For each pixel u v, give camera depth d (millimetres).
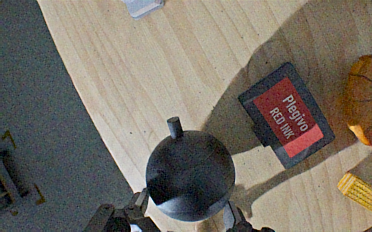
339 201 220
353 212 218
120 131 270
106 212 135
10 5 1322
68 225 1563
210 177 160
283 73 198
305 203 231
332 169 217
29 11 1280
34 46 1315
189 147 171
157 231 118
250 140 234
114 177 1334
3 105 1511
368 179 207
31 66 1352
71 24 261
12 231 1902
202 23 223
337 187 213
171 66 239
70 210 1514
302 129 202
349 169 211
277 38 208
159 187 165
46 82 1338
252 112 211
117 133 272
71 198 1481
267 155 232
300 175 227
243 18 212
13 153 1582
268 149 231
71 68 272
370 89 162
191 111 244
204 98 237
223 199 168
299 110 200
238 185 246
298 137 204
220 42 222
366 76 161
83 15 254
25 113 1447
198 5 220
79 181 1421
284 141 209
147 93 252
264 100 206
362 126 164
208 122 241
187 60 234
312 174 223
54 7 263
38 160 1500
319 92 207
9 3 1322
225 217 183
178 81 241
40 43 1297
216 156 171
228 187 170
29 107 1423
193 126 246
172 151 172
